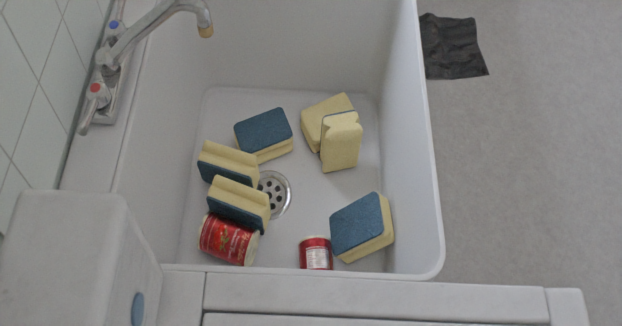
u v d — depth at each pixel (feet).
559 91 6.408
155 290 1.768
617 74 6.592
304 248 3.119
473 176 5.748
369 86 3.912
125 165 2.428
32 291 1.307
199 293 1.892
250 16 3.463
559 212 5.550
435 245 2.298
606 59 6.719
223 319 1.841
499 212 5.531
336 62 3.749
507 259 5.262
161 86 2.953
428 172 2.467
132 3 2.921
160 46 2.932
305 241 3.133
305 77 3.872
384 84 3.685
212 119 3.837
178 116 3.295
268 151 3.625
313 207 3.491
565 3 7.236
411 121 2.848
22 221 1.404
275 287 1.911
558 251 5.320
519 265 5.232
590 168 5.847
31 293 1.304
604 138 6.067
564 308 1.900
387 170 3.412
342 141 3.330
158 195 2.911
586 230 5.449
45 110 2.190
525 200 5.613
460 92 6.349
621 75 6.586
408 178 2.843
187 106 3.508
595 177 5.787
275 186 3.580
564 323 1.871
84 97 2.628
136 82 2.643
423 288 1.926
